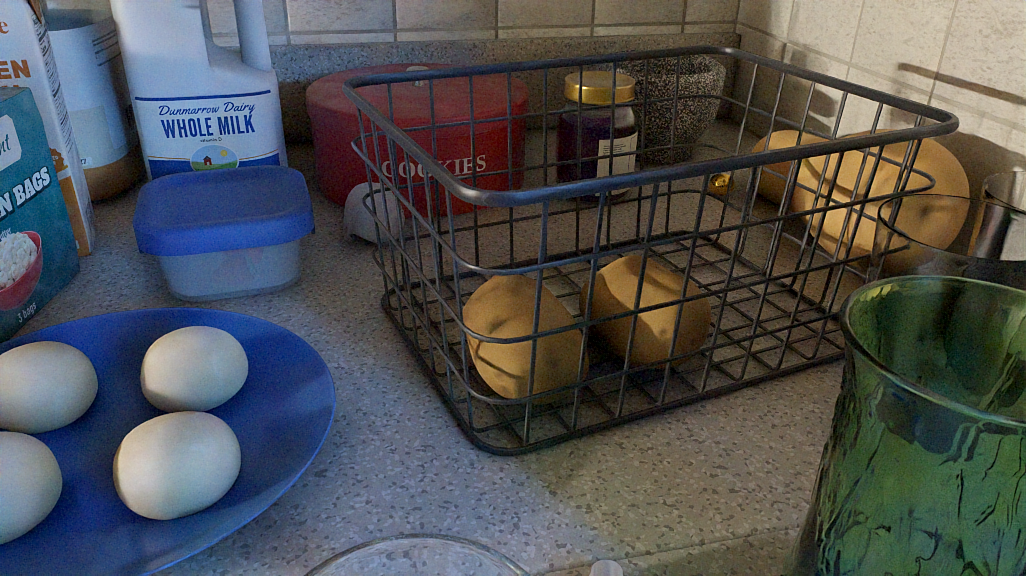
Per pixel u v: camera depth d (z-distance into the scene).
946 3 0.609
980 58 0.583
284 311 0.530
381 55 0.817
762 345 0.503
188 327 0.431
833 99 0.754
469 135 0.648
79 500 0.363
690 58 0.828
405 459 0.401
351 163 0.659
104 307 0.530
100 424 0.412
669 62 0.841
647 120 0.763
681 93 0.746
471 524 0.363
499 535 0.357
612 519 0.367
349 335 0.504
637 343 0.444
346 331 0.509
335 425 0.424
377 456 0.403
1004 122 0.569
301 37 0.811
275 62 0.796
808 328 0.517
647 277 0.461
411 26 0.831
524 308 0.429
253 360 0.457
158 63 0.620
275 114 0.674
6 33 0.513
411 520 0.364
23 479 0.336
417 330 0.511
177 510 0.344
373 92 0.688
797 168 0.386
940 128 0.417
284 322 0.517
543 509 0.372
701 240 0.642
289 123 0.828
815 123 0.785
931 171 0.536
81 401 0.408
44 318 0.516
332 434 0.418
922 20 0.635
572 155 0.686
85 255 0.596
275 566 0.339
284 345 0.458
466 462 0.400
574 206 0.701
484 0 0.836
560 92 0.882
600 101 0.658
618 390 0.448
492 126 0.656
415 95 0.681
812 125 0.790
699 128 0.778
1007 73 0.561
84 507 0.359
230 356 0.420
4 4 0.506
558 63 0.541
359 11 0.812
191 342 0.415
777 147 0.680
